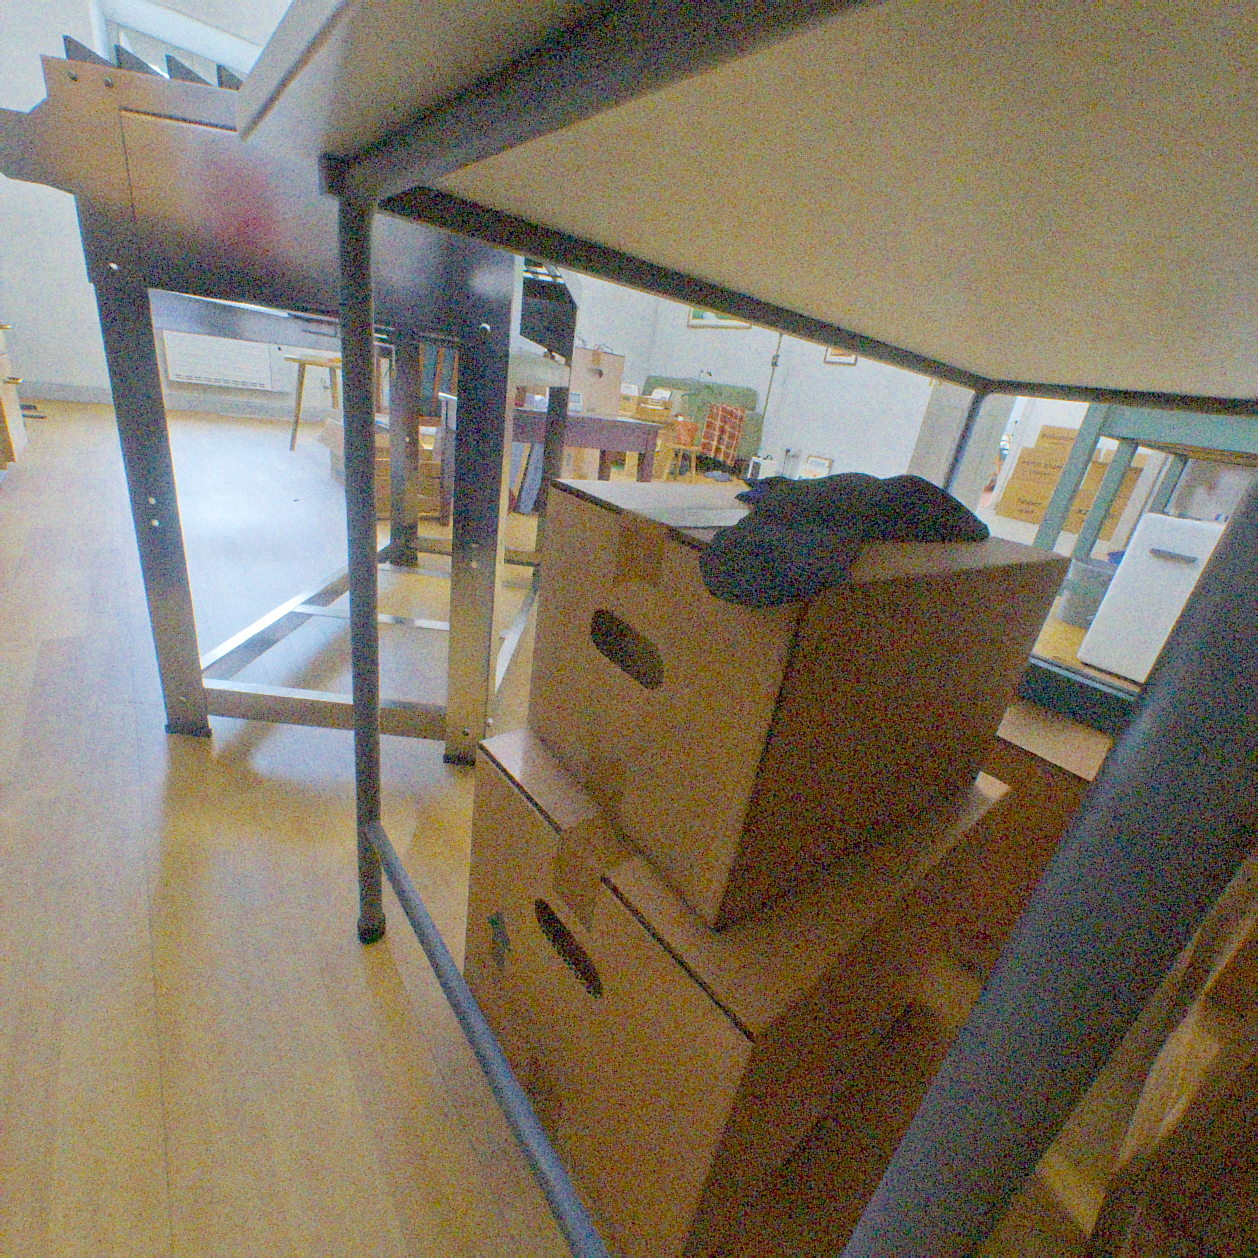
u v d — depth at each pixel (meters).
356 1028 0.556
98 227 0.661
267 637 1.150
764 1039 0.311
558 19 0.196
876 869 0.433
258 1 3.665
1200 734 0.094
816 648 0.300
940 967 0.717
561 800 0.453
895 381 4.456
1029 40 0.171
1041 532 2.240
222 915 0.642
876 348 0.808
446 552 1.832
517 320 0.746
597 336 5.972
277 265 0.680
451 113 0.258
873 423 4.628
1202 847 0.097
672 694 0.364
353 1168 0.461
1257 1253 0.346
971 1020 0.135
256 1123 0.478
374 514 0.476
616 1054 0.406
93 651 1.094
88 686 0.992
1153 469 3.378
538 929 0.469
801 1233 0.464
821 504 0.394
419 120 0.299
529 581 1.825
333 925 0.651
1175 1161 0.371
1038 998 0.118
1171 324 0.468
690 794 0.361
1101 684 0.851
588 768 0.458
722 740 0.333
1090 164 0.237
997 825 0.671
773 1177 0.496
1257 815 0.094
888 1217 0.154
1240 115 0.190
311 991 0.581
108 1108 0.473
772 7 0.141
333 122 0.320
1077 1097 0.122
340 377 4.699
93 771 0.813
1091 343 0.592
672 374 6.243
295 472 2.793
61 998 0.543
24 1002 0.535
